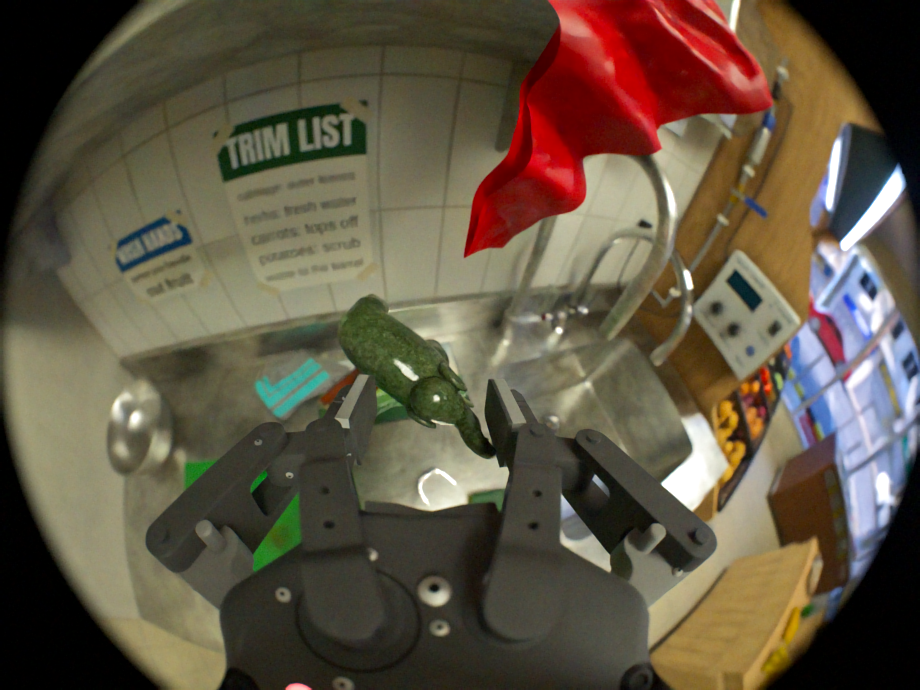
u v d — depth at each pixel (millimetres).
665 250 214
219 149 184
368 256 410
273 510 56
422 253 444
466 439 101
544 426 84
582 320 712
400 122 263
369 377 110
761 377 882
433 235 422
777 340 309
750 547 769
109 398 224
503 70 231
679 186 456
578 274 619
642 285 250
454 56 205
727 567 728
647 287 249
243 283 351
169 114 102
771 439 1402
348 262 405
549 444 75
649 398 644
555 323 663
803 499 598
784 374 970
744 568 543
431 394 109
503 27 102
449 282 517
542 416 798
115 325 232
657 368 637
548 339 646
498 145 316
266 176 247
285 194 279
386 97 230
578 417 810
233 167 213
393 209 363
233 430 377
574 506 73
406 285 489
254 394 436
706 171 430
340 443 67
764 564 417
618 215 495
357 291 460
